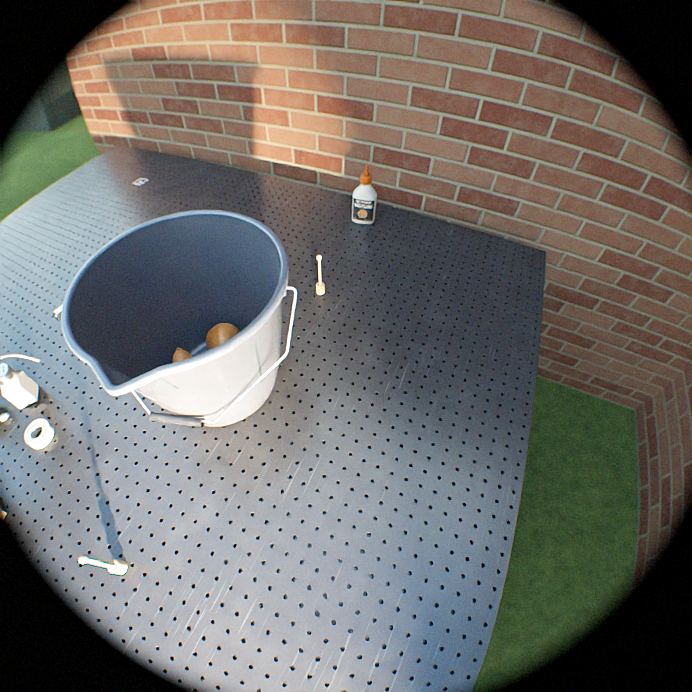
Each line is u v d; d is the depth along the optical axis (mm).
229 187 1104
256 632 412
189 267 595
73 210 1031
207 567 460
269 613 428
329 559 475
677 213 817
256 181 1130
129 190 1100
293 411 621
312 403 631
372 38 842
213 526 496
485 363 695
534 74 757
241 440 584
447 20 746
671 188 782
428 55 824
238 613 435
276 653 397
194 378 400
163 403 459
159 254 552
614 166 823
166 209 1023
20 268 854
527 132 865
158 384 394
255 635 410
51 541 456
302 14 853
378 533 499
